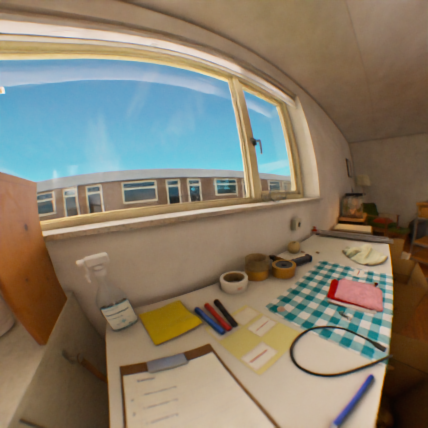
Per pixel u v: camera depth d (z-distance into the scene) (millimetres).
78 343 201
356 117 1418
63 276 310
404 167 1526
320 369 128
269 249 793
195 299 461
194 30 410
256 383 138
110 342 232
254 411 80
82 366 151
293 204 900
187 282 546
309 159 1170
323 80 875
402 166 1564
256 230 721
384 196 2132
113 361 175
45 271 217
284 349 210
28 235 182
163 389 127
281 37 466
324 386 90
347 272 442
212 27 430
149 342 259
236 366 189
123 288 420
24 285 128
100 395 120
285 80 921
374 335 140
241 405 94
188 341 272
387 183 2003
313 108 1241
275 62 782
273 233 799
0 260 90
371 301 230
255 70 729
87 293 351
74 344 184
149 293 468
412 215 1526
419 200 1343
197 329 317
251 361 196
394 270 652
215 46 507
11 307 83
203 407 94
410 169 1408
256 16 315
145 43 345
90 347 240
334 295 333
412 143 1194
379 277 324
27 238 177
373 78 542
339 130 2055
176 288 523
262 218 739
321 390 85
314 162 1135
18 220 153
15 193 145
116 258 410
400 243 665
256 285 513
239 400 105
